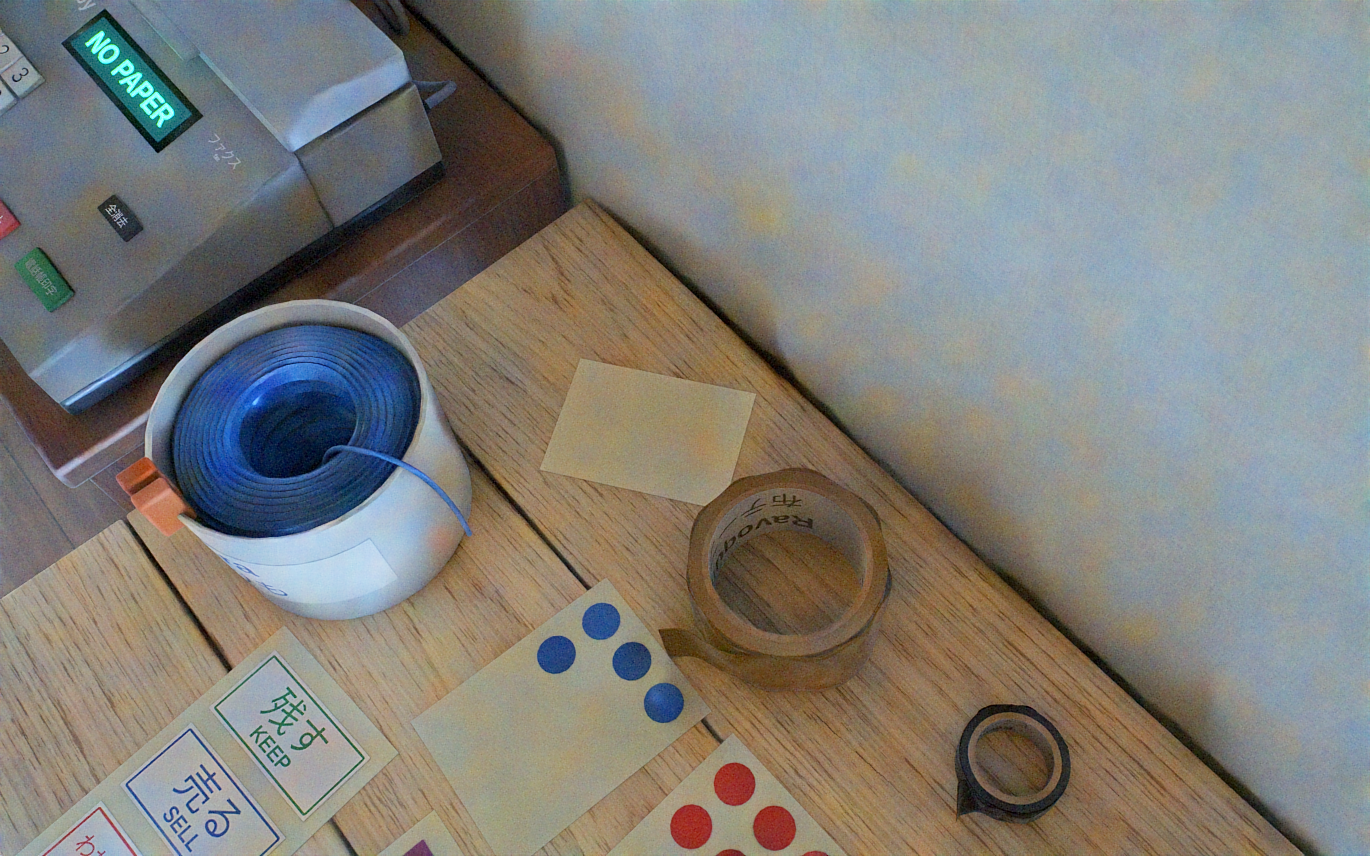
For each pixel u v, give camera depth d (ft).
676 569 2.174
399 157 2.408
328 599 2.068
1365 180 1.099
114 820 2.031
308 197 2.322
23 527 5.171
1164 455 1.587
